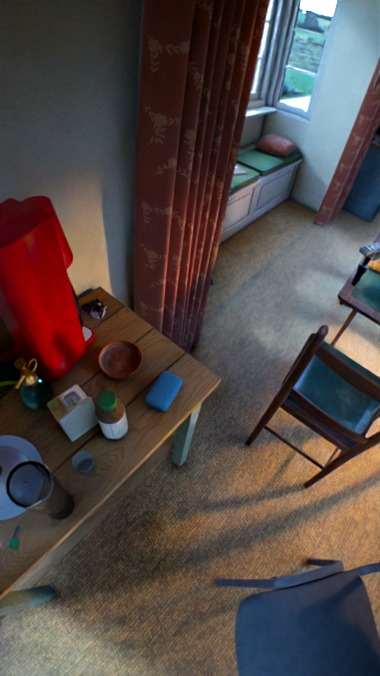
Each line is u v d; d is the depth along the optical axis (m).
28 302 0.598
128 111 0.752
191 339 1.731
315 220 2.832
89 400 0.664
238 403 1.687
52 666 0.871
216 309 2.091
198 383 0.859
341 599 0.762
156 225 0.939
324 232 2.818
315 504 1.376
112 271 1.094
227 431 1.584
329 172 2.724
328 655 0.665
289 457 1.519
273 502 1.376
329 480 1.452
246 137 2.770
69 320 0.747
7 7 0.400
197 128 0.794
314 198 2.979
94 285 1.060
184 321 1.479
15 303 0.586
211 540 1.255
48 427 0.741
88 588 1.084
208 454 1.502
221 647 0.982
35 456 0.689
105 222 0.935
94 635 0.971
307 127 2.599
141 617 1.036
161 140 0.740
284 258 2.500
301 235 2.739
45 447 0.709
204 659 0.949
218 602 1.095
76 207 0.817
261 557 1.220
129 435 0.752
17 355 0.857
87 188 0.808
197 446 1.523
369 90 1.919
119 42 0.605
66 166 0.717
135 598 1.081
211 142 0.849
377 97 1.932
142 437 0.752
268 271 2.379
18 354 0.859
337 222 2.968
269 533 1.286
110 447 0.729
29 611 0.991
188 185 0.886
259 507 1.358
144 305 1.228
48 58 0.519
